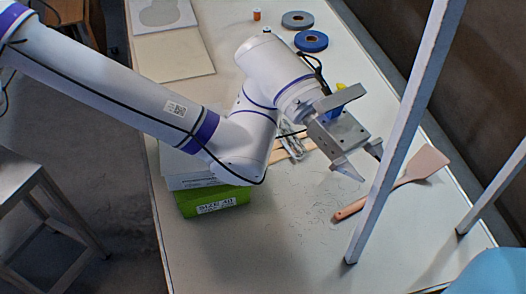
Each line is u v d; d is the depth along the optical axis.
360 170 1.302
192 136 0.807
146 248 1.944
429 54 0.529
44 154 2.294
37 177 1.322
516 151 0.862
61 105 2.529
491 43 1.795
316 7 1.849
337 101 0.754
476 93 1.994
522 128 1.745
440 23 0.488
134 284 1.833
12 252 1.776
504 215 1.992
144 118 0.788
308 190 1.261
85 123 2.433
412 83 0.588
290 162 1.325
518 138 1.784
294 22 1.736
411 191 1.252
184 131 0.799
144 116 0.786
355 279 1.086
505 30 1.687
